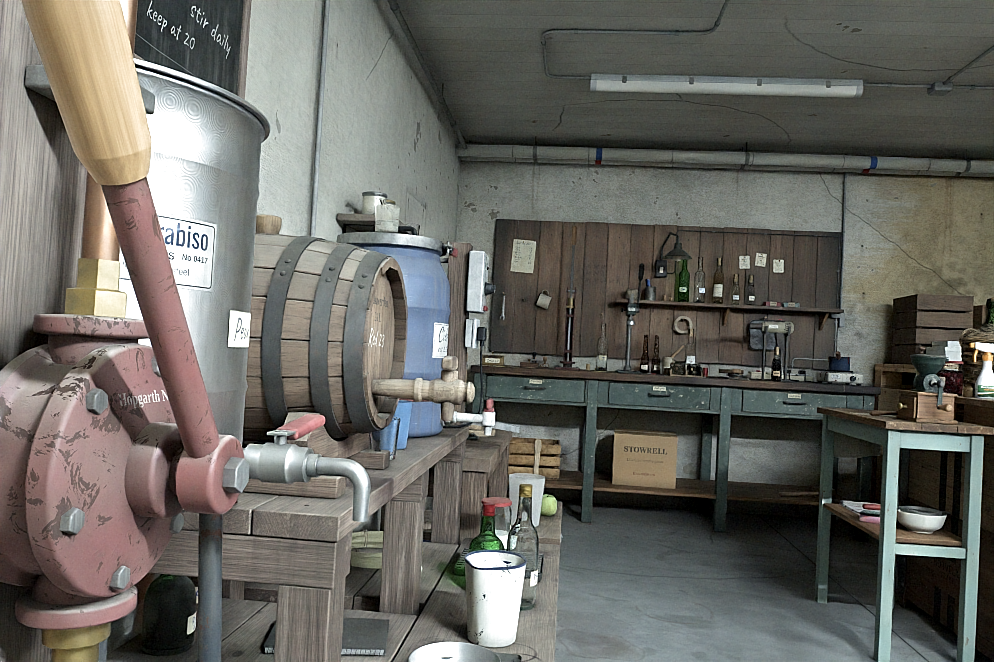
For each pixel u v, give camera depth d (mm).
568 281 4846
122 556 371
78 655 377
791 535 4172
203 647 817
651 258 4803
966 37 3002
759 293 4735
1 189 365
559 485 4272
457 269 2121
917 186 4704
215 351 696
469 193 4961
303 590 961
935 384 2443
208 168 676
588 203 4890
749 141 4597
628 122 4357
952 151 4558
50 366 367
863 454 3084
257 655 1278
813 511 4698
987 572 2414
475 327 2100
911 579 2939
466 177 4967
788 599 3022
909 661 2428
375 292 1116
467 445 2507
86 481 341
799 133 4382
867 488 4102
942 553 2398
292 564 962
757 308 4588
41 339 399
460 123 4551
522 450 4395
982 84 3479
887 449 2418
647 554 3614
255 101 1805
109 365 360
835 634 2647
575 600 2880
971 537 2384
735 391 4190
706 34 3078
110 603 375
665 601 2922
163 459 368
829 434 3010
